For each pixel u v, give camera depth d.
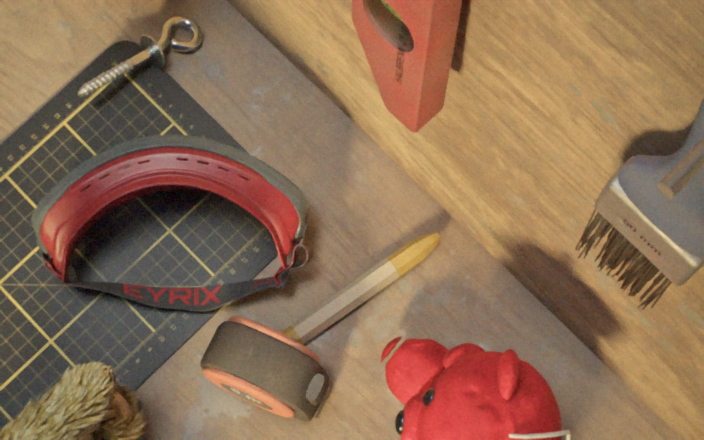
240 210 0.911
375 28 0.633
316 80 0.924
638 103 0.569
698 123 0.493
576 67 0.591
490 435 0.729
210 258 0.903
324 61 0.877
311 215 0.914
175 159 0.844
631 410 0.884
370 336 0.894
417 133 0.837
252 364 0.823
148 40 0.920
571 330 0.892
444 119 0.779
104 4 0.951
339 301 0.886
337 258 0.907
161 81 0.934
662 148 0.583
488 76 0.678
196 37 0.935
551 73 0.616
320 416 0.881
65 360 0.885
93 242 0.905
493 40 0.640
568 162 0.680
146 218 0.910
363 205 0.916
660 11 0.498
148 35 0.919
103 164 0.845
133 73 0.935
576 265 0.787
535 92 0.647
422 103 0.657
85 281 0.884
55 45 0.943
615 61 0.557
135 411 0.871
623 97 0.576
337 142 0.927
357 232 0.912
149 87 0.932
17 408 0.877
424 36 0.599
